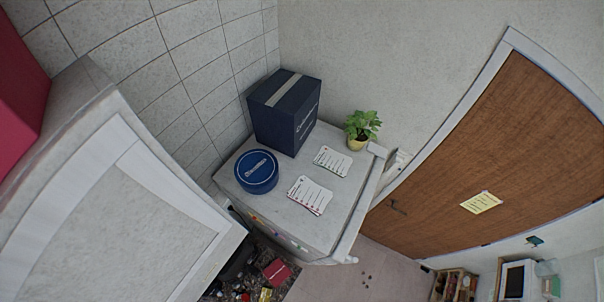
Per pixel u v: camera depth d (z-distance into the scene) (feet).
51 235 0.270
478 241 2.969
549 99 0.922
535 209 1.622
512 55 1.010
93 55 0.751
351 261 2.052
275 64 2.775
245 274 3.060
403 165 2.844
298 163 2.544
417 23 1.434
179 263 1.015
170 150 1.758
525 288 1.629
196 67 1.609
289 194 2.253
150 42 1.088
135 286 0.680
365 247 6.106
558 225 1.360
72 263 0.346
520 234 2.042
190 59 1.503
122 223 0.551
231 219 1.483
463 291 3.561
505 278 2.250
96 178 0.408
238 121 2.644
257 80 2.585
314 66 2.561
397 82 2.038
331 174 2.449
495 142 1.652
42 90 0.381
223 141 2.535
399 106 2.251
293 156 2.540
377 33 1.753
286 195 2.262
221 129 2.387
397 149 2.717
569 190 1.063
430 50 1.543
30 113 0.256
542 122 1.088
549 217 1.462
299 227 2.026
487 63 1.216
